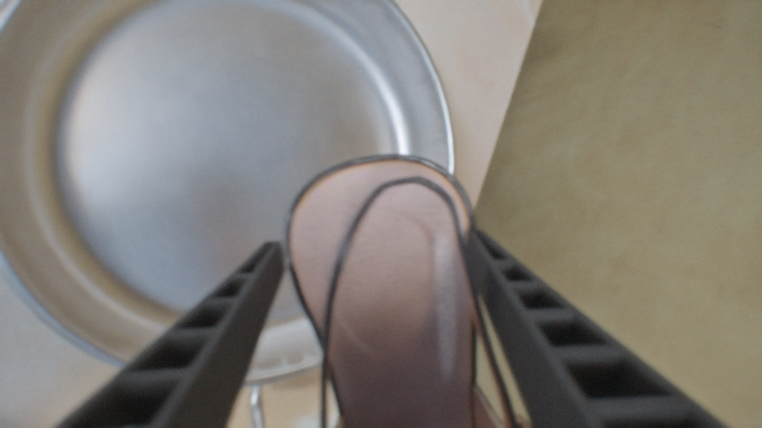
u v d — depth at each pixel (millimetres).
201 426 56
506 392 83
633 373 54
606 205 841
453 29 409
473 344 116
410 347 113
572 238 880
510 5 446
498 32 442
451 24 406
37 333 265
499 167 1124
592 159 900
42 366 269
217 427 61
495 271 81
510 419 84
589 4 1013
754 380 587
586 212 872
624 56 916
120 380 56
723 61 749
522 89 1146
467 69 427
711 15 792
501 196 1085
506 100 466
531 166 1033
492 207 1099
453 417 132
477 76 436
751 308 613
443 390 122
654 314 711
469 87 432
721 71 746
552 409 54
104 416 53
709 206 695
